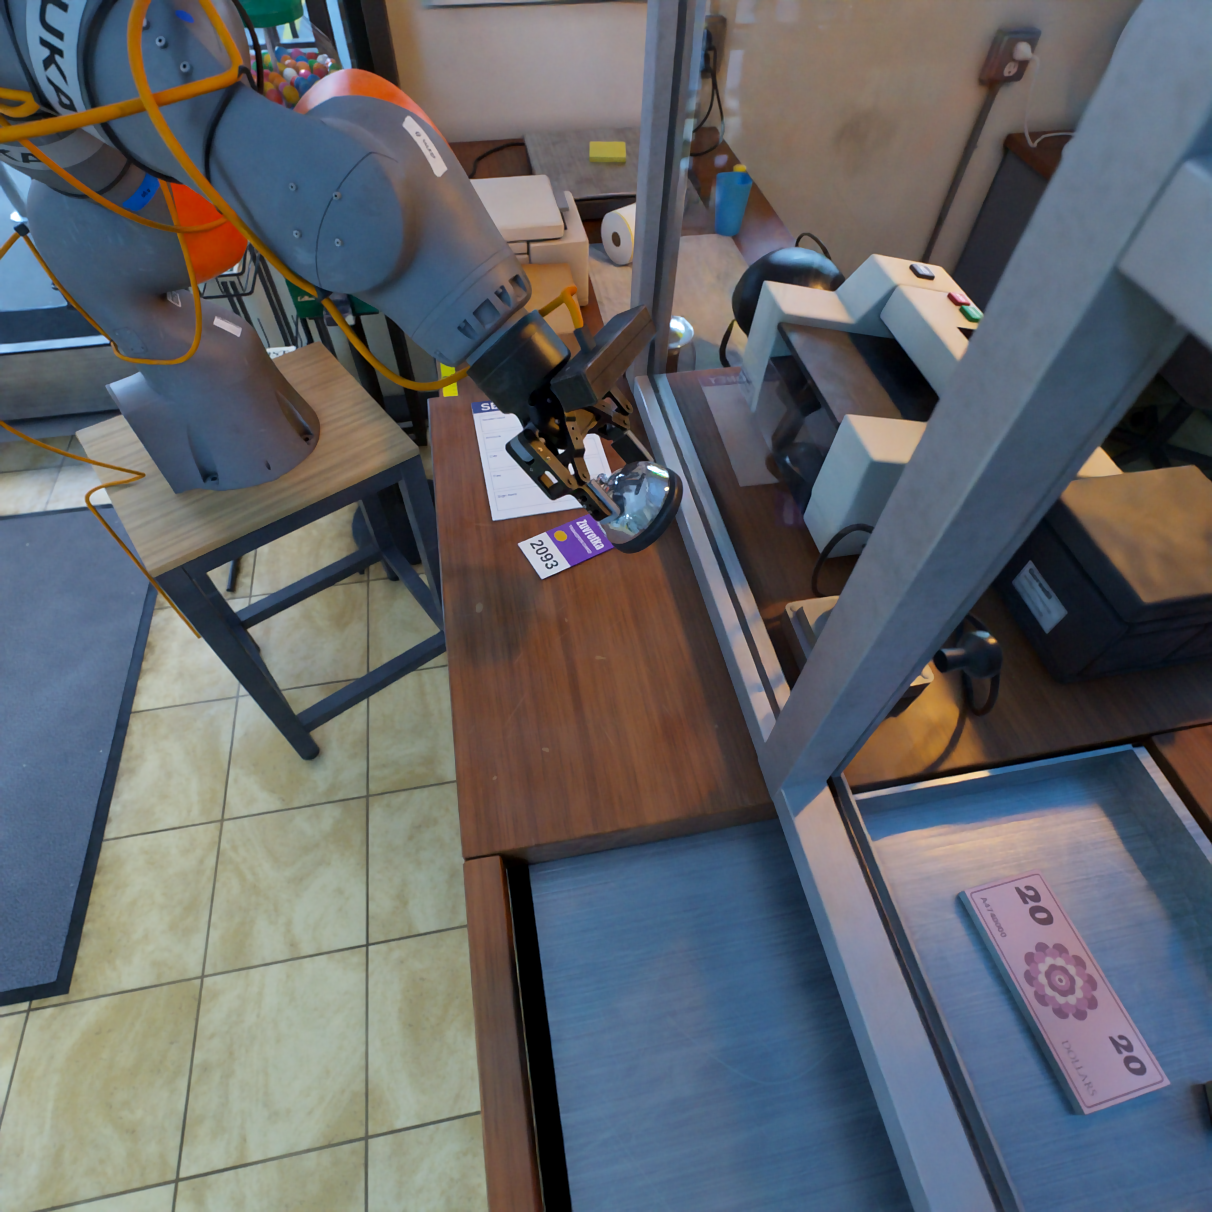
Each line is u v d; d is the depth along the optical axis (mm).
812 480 707
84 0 431
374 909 1399
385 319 1980
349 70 483
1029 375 238
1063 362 230
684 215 1457
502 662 642
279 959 1344
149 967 1333
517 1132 440
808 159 1838
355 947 1358
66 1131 1186
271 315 1911
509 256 520
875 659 386
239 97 424
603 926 558
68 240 815
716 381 891
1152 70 183
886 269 743
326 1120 1200
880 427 632
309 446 1148
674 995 530
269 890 1417
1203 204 175
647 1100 492
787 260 940
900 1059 441
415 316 513
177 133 441
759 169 1836
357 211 440
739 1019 521
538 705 617
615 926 558
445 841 1480
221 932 1370
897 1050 444
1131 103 189
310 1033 1274
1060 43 1725
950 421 282
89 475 2103
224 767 1569
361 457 1151
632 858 589
